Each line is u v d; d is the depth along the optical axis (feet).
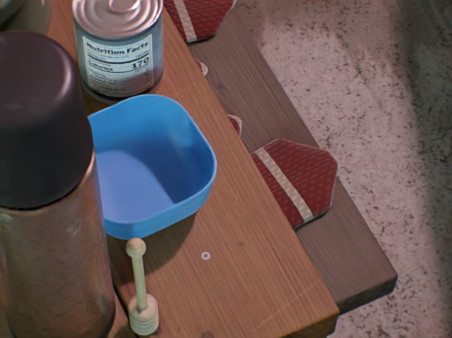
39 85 1.860
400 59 6.208
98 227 2.206
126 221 2.710
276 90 4.212
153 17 2.753
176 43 3.041
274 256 2.688
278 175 3.943
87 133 1.992
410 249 5.545
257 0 6.421
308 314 2.605
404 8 6.417
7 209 2.001
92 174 2.061
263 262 2.678
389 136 5.918
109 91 2.877
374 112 6.002
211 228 2.727
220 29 4.370
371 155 5.849
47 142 1.866
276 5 6.403
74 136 1.922
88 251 2.206
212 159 2.666
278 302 2.621
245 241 2.709
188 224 2.731
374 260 3.823
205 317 2.595
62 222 2.056
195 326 2.582
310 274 2.663
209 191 2.668
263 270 2.667
